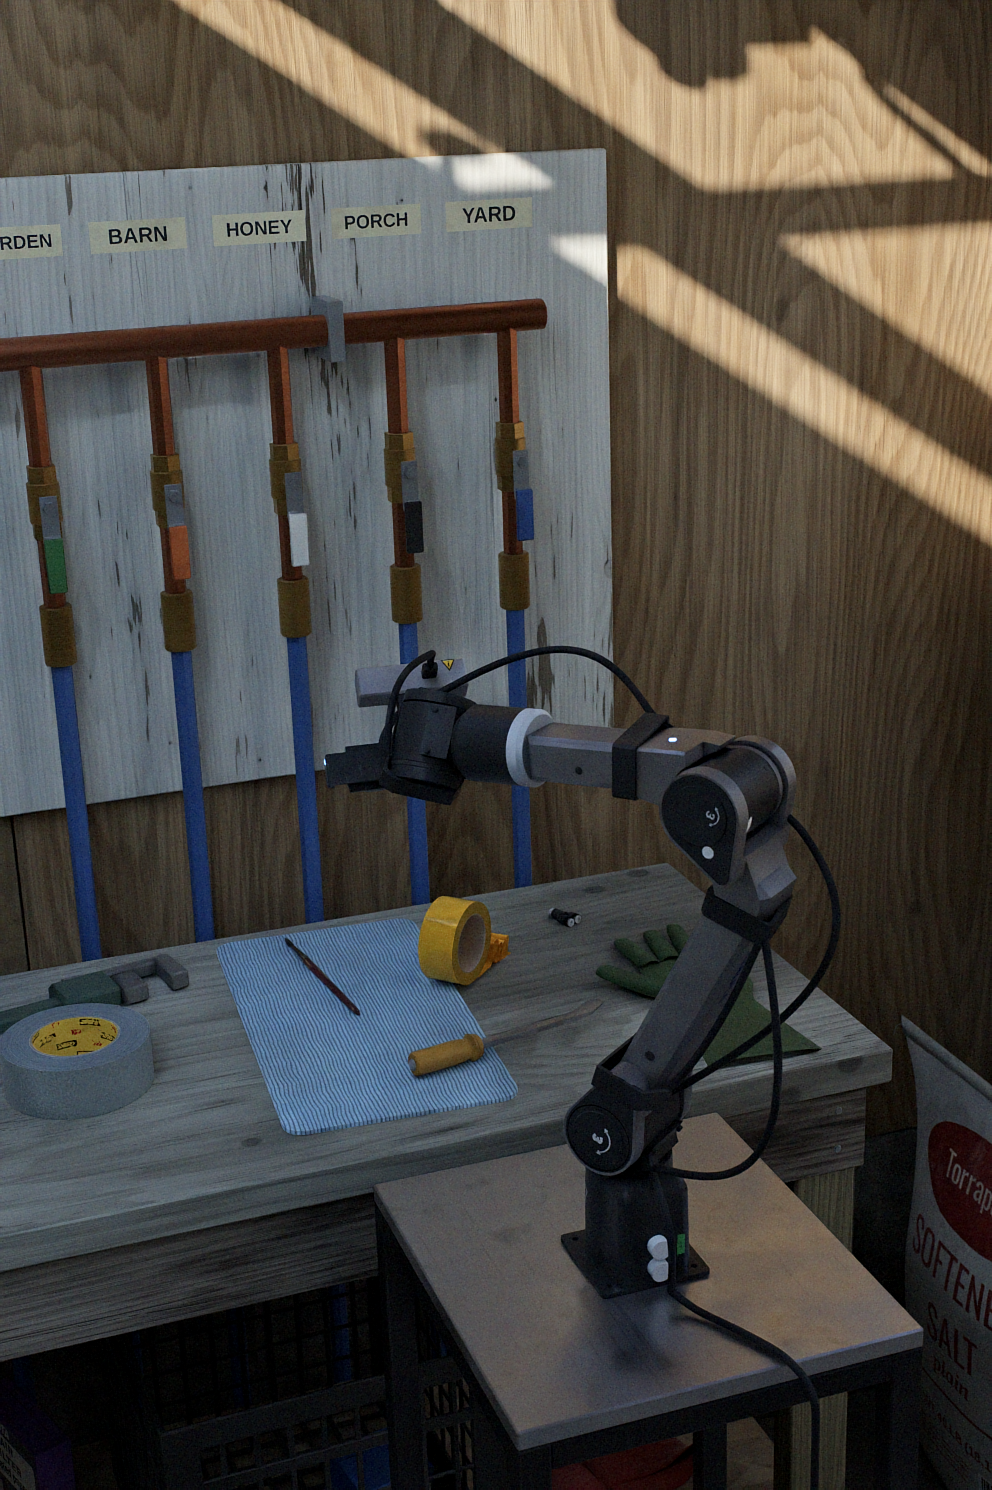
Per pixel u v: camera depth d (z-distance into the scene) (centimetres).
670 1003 146.8
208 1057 189.1
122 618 209.8
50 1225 162.8
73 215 196.5
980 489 242.7
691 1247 158.7
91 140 196.8
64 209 196.0
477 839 233.4
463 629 223.1
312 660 218.2
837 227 226.4
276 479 205.6
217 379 205.9
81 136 196.4
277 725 219.0
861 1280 154.4
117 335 196.0
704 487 230.2
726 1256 158.1
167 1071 186.7
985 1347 236.2
